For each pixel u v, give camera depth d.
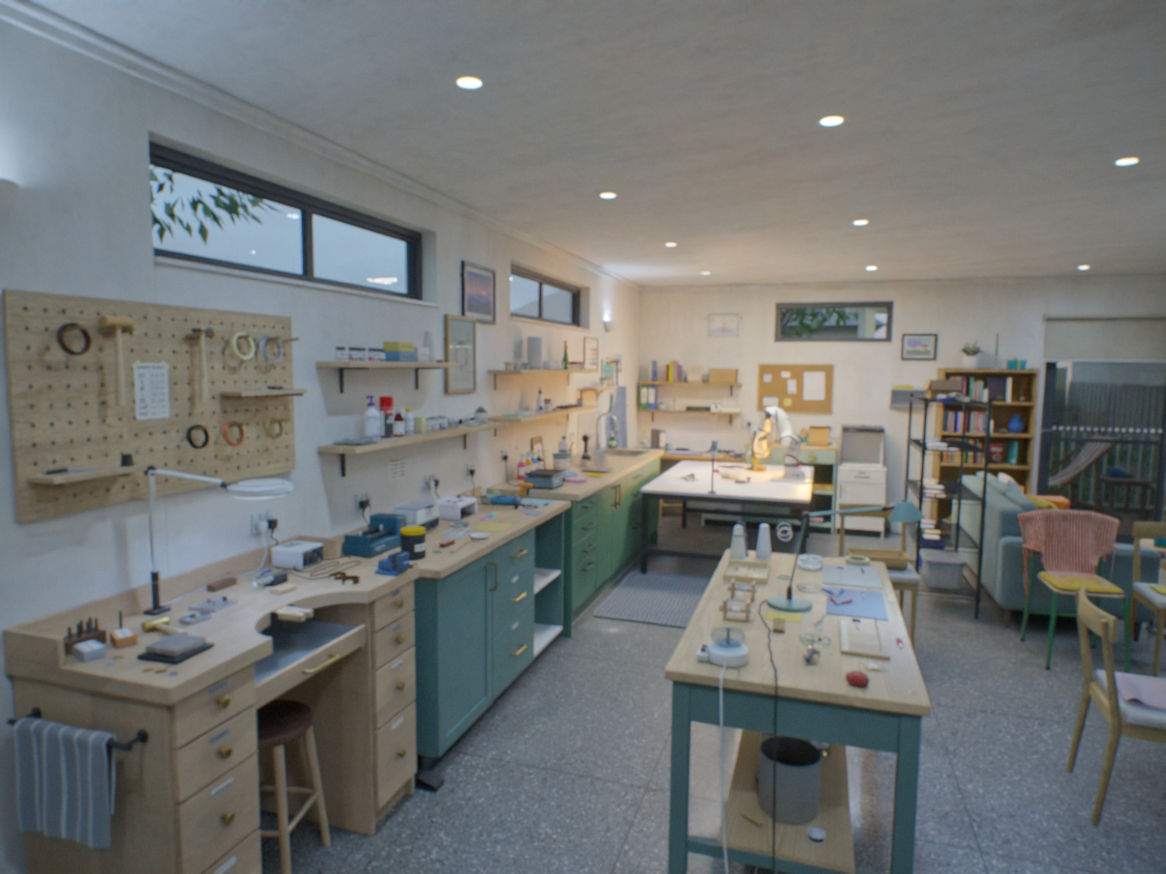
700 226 4.779
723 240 5.298
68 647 1.924
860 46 2.089
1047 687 3.936
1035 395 7.023
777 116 2.677
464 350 4.296
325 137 2.974
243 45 2.120
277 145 2.797
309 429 3.037
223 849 1.940
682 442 8.452
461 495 4.331
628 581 5.782
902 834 2.110
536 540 4.484
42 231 1.971
